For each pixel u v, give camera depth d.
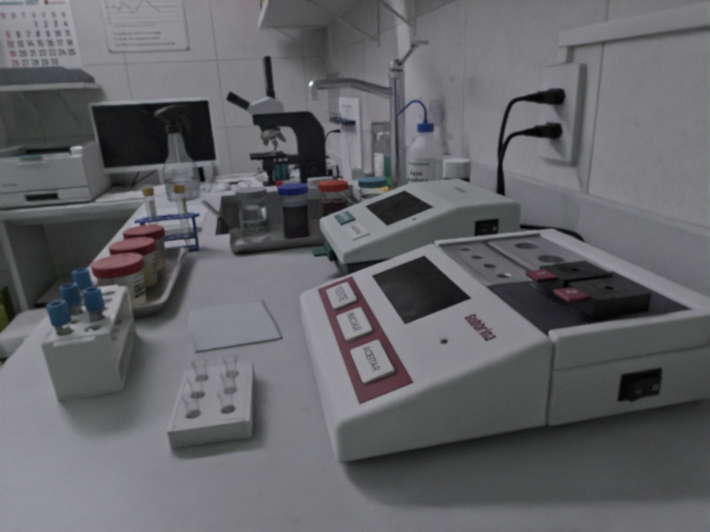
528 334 0.350
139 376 0.473
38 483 0.345
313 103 2.486
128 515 0.315
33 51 2.167
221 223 1.183
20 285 2.065
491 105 0.890
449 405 0.338
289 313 0.591
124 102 2.132
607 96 0.608
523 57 0.775
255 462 0.355
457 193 0.706
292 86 2.440
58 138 2.295
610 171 0.618
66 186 1.984
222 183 2.128
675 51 0.508
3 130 2.165
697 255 0.487
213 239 0.911
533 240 0.556
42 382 0.471
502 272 0.467
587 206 0.638
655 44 0.531
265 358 0.493
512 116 0.826
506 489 0.321
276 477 0.340
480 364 0.338
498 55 0.847
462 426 0.346
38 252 2.264
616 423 0.376
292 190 0.828
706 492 0.311
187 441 0.372
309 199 1.359
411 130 1.325
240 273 0.731
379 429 0.333
